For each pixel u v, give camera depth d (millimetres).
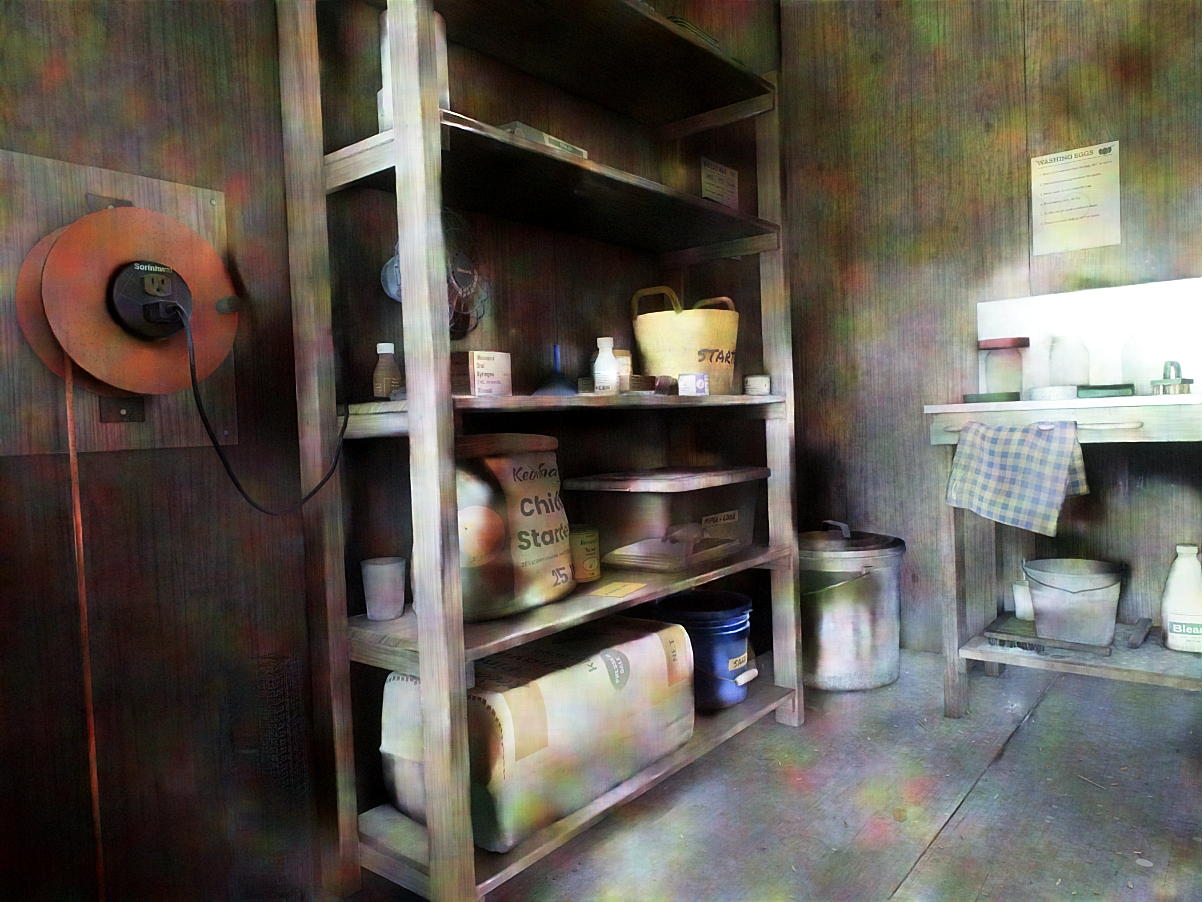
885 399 2700
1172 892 1335
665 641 1692
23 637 1107
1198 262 2169
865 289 2722
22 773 1104
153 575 1236
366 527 1528
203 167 1301
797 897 1363
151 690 1232
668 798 1737
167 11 1260
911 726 2075
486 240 1771
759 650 2695
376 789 1539
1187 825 1542
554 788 1408
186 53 1282
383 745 1484
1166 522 2242
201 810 1288
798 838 1552
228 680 1229
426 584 1225
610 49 1764
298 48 1360
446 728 1214
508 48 1740
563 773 1427
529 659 1541
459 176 1485
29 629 1112
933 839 1531
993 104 2454
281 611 1395
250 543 1354
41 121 1129
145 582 1227
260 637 1366
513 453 1557
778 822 1616
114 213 1089
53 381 1126
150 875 1228
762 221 1980
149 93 1239
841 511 2813
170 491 1256
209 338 1185
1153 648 2042
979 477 1967
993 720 2093
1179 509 2222
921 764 1852
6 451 1083
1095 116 2295
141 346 1113
